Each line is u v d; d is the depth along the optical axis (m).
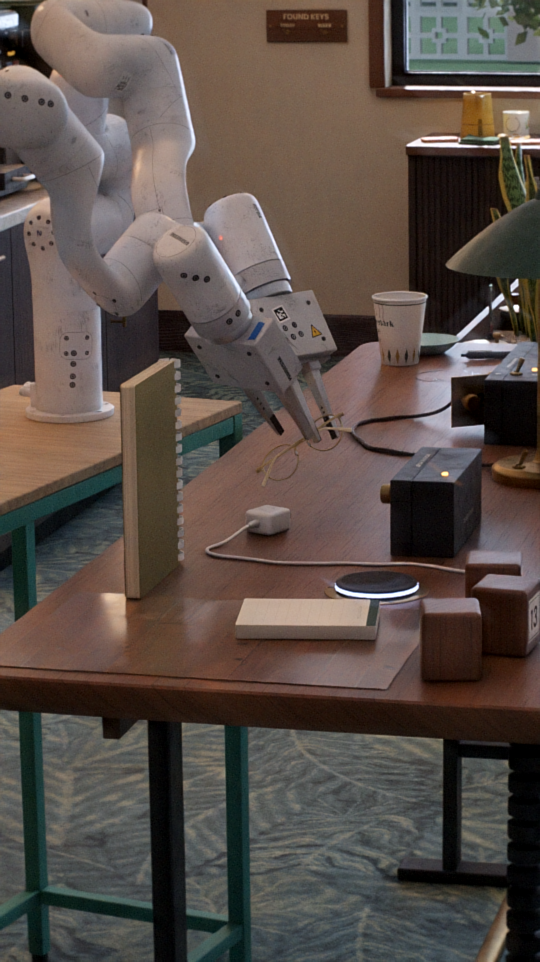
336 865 4.797
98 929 4.523
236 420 4.021
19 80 3.221
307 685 2.779
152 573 3.148
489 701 2.715
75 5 3.713
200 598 3.104
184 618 3.024
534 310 5.953
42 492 3.520
